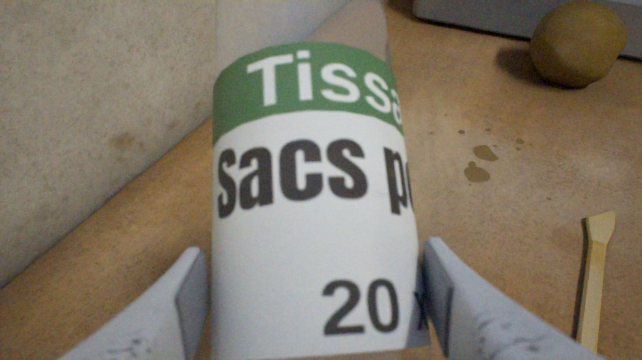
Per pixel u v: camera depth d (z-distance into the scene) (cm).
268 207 10.8
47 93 28.3
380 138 11.9
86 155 32.2
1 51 25.2
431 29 55.8
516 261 30.0
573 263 29.8
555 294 28.1
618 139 39.4
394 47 52.4
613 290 28.3
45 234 31.2
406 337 10.5
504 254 30.4
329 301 10.0
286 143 11.2
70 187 31.8
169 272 10.8
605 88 44.9
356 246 10.5
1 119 26.3
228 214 11.5
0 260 28.8
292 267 10.3
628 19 46.6
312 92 11.6
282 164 11.1
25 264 30.5
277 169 11.0
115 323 8.9
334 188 10.9
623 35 41.2
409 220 12.0
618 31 40.8
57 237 32.1
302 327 9.8
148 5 33.0
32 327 26.9
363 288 10.2
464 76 47.5
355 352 9.7
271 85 11.8
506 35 54.3
